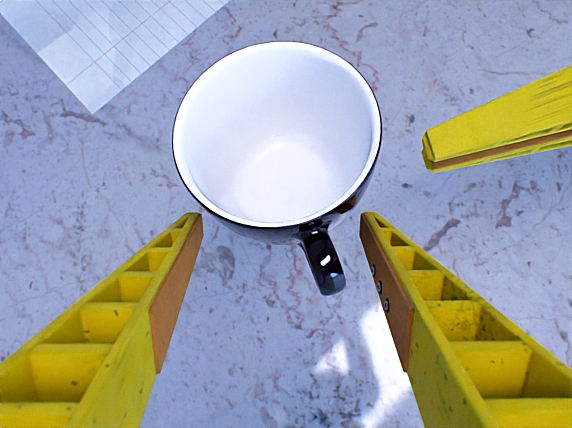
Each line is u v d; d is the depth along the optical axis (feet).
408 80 0.974
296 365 0.837
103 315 0.318
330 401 0.817
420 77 0.974
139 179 0.958
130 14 1.071
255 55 0.507
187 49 1.035
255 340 0.854
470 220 0.885
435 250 0.874
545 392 0.263
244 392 0.831
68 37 1.066
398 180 0.917
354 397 0.816
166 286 0.357
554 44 0.972
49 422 0.222
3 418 0.221
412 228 0.889
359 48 1.003
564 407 0.226
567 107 0.408
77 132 0.999
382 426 0.800
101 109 1.009
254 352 0.849
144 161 0.968
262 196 0.600
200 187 0.494
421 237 0.883
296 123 0.604
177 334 0.868
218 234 0.914
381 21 1.018
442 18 1.008
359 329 0.846
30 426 0.223
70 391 0.279
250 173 0.611
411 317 0.324
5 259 0.933
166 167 0.961
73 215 0.947
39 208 0.957
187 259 0.437
